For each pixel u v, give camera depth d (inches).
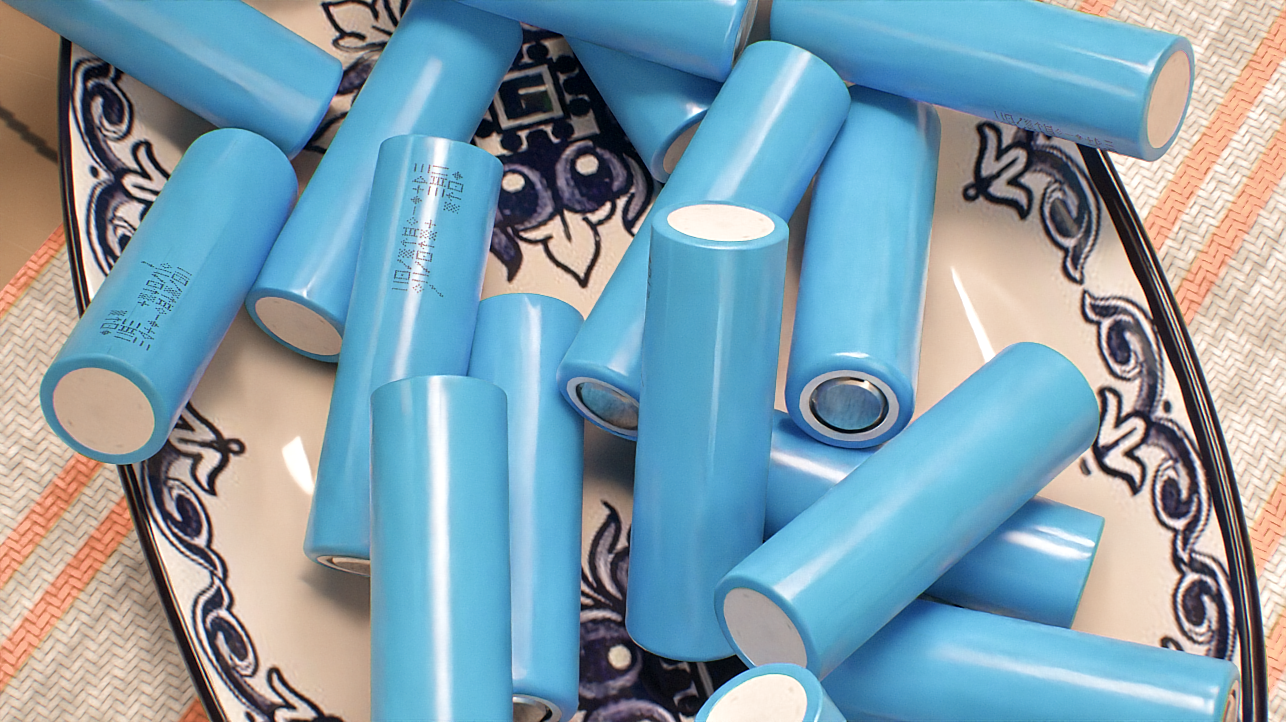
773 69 19.09
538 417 18.44
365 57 20.75
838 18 19.28
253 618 18.22
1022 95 18.68
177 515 18.28
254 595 18.36
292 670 18.16
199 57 19.41
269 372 19.47
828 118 19.16
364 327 18.42
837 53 19.37
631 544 18.06
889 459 17.38
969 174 20.17
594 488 19.14
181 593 17.89
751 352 17.25
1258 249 20.55
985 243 19.97
